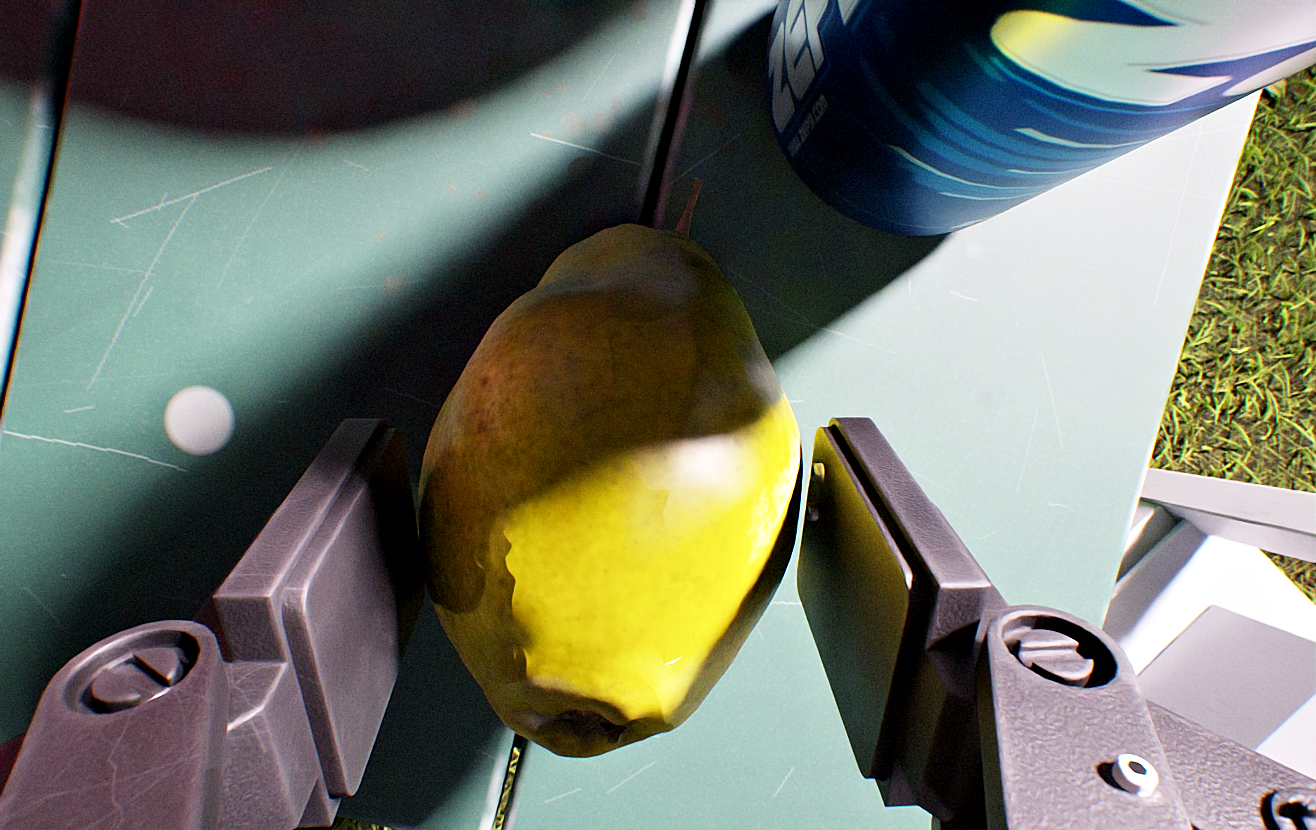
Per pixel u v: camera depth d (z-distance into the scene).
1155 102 0.078
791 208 0.155
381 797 0.160
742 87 0.154
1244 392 0.725
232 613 0.067
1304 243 0.726
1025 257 0.158
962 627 0.072
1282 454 0.741
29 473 0.154
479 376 0.096
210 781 0.054
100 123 0.150
